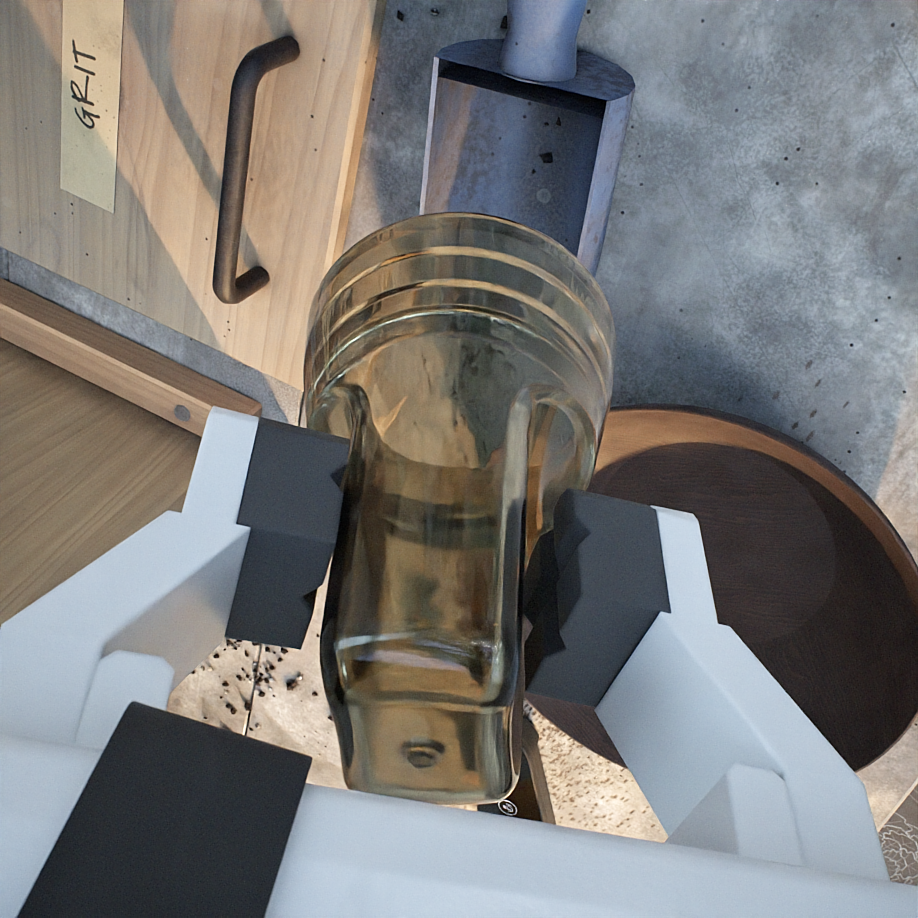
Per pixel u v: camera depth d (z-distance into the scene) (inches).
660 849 3.32
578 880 3.13
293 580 4.37
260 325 19.24
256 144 17.42
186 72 17.29
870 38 13.60
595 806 22.63
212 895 2.74
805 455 14.49
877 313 15.23
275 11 16.14
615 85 14.04
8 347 21.68
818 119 14.30
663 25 14.52
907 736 18.55
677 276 16.16
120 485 19.47
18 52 18.46
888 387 15.69
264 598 4.45
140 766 2.97
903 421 15.84
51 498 18.87
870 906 3.36
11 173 19.87
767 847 3.74
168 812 2.88
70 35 17.83
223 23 16.60
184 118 17.74
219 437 4.42
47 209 19.95
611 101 13.53
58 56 18.16
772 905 3.26
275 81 16.72
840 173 14.52
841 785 4.02
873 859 3.83
